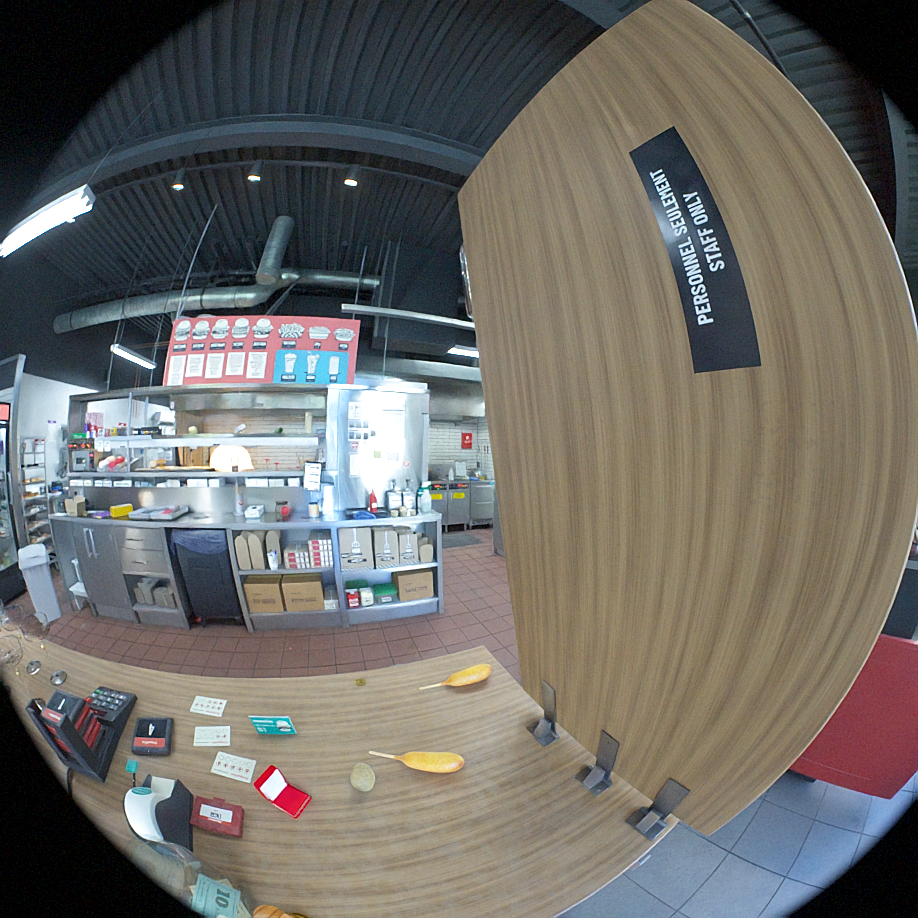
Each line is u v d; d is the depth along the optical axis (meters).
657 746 0.221
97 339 1.616
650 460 0.221
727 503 0.167
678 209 0.139
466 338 4.722
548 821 0.233
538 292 0.293
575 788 0.294
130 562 1.079
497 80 0.891
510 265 0.322
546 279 0.277
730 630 0.164
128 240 0.976
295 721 0.374
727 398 0.156
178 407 2.567
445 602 2.641
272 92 0.550
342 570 2.030
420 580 2.363
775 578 0.134
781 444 0.128
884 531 0.066
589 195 0.197
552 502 0.345
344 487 2.337
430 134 1.361
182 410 2.728
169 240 1.434
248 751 0.253
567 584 0.344
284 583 1.817
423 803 0.263
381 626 2.133
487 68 0.785
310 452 4.500
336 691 0.497
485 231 0.349
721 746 0.149
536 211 0.258
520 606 0.463
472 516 5.162
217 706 0.316
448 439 5.722
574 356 0.271
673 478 0.204
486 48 0.602
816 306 0.087
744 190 0.093
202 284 2.397
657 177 0.139
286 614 1.787
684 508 0.199
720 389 0.159
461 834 0.210
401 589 2.278
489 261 0.358
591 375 0.258
